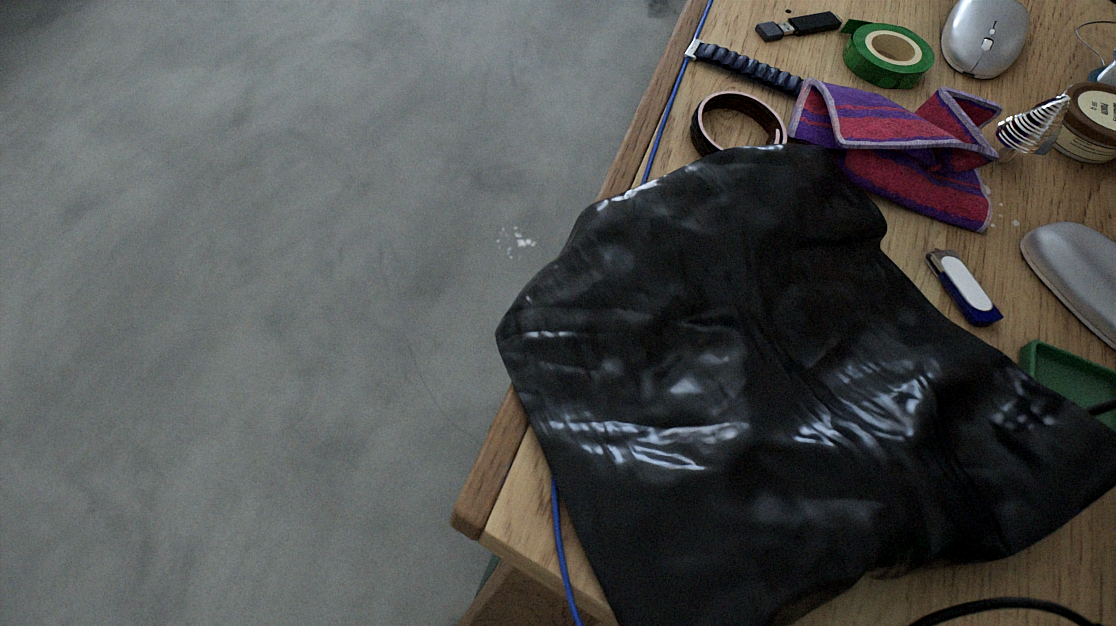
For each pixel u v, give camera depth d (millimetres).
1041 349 466
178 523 1228
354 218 1599
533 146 1706
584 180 1639
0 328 1467
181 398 1362
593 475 421
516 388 470
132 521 1233
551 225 1568
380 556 1185
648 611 377
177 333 1445
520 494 433
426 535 1202
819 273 503
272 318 1457
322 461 1282
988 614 387
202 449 1303
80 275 1537
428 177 1661
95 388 1381
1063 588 393
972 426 425
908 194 535
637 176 575
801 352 472
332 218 1602
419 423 1316
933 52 620
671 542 393
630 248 518
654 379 464
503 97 1807
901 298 493
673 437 434
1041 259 502
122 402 1362
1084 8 674
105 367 1406
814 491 396
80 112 1831
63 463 1297
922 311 486
